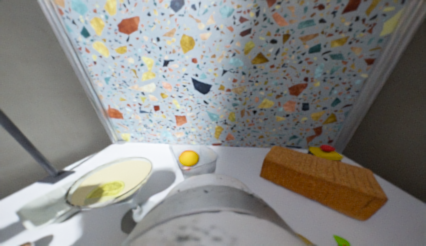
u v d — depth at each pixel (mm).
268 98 446
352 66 370
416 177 351
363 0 304
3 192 369
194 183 88
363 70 372
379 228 235
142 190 336
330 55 364
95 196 177
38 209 278
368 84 378
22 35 392
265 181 357
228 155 497
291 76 403
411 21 292
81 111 556
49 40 451
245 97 454
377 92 370
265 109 466
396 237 221
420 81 349
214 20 358
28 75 407
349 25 328
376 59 355
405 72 380
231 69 415
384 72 350
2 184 366
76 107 537
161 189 338
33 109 419
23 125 400
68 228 247
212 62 411
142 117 553
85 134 575
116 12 378
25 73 400
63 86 493
